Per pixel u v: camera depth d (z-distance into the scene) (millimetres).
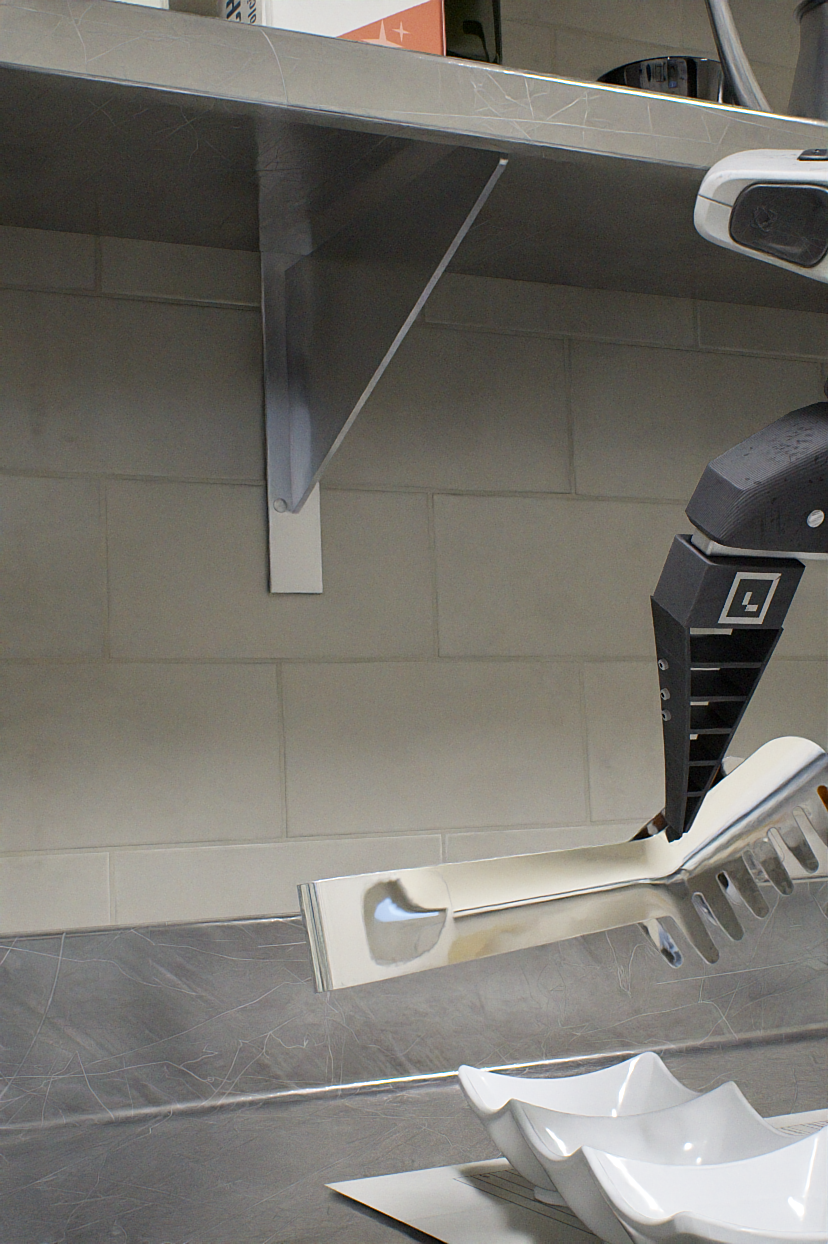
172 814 963
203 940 943
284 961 963
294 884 991
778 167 516
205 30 697
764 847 609
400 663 1034
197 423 991
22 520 941
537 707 1073
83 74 673
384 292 897
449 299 1072
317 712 1007
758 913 606
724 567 533
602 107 780
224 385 1000
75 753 942
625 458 1119
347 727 1015
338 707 1013
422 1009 997
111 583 960
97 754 947
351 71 725
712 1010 1085
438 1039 1000
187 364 991
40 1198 744
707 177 521
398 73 735
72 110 792
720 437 1154
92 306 969
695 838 606
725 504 526
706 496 533
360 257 923
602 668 1096
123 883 947
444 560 1053
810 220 511
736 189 515
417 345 1059
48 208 924
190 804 968
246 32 705
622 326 1127
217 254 1006
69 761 940
